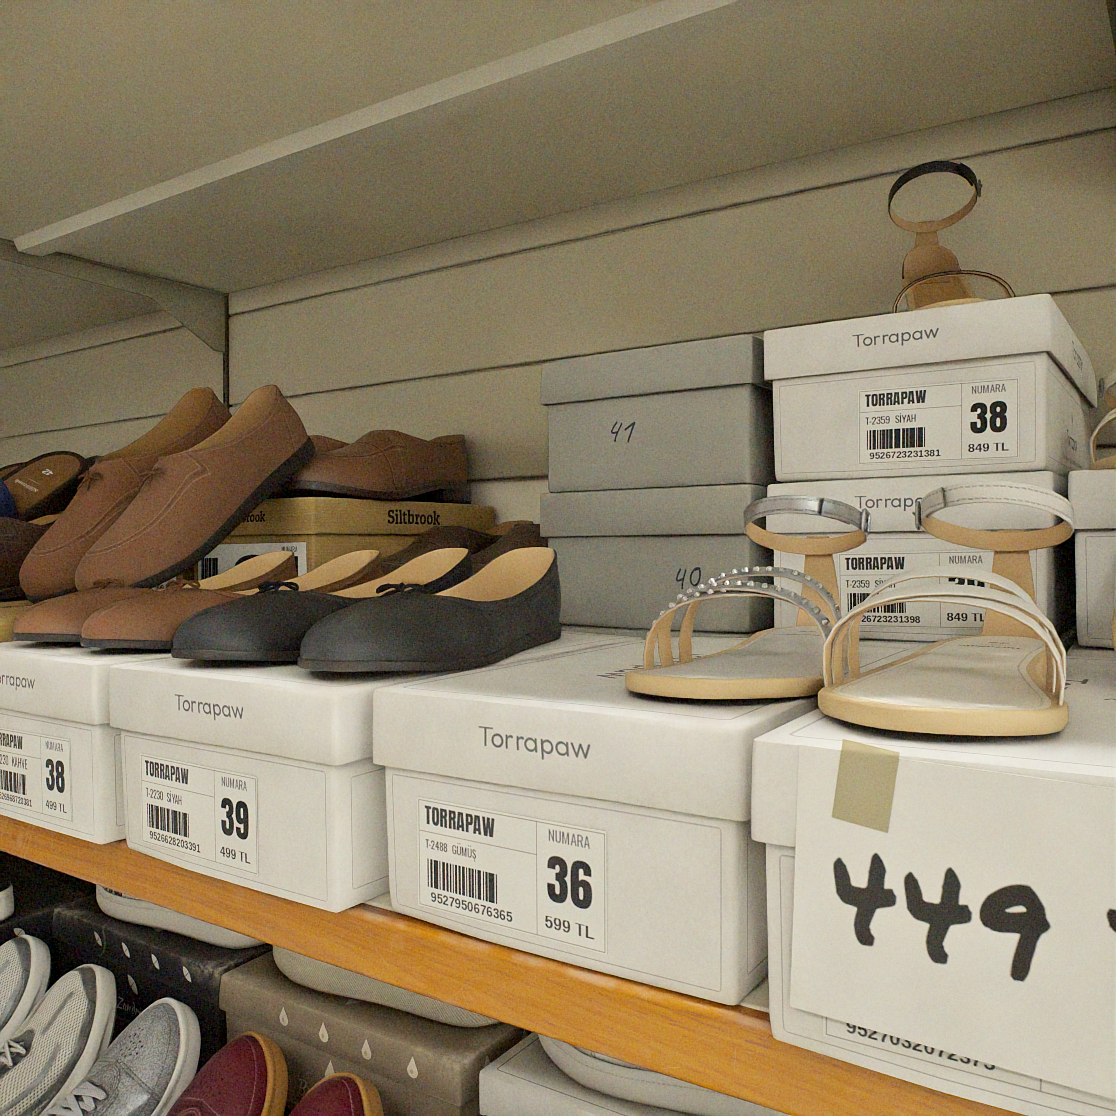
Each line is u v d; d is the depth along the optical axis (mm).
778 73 807
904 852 298
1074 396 725
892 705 318
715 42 756
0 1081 851
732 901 357
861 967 306
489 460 1217
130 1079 821
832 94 845
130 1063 831
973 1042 287
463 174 1025
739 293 1027
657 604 738
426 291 1270
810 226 983
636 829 378
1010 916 281
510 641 577
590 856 389
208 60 774
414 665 482
